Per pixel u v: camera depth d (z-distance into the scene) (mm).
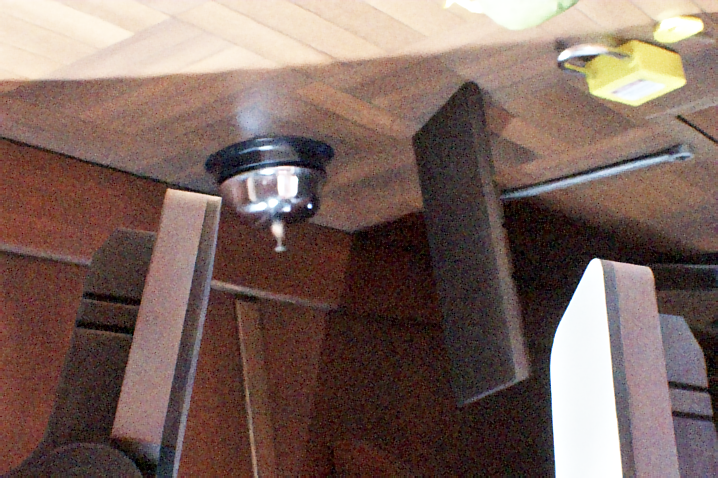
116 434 125
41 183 724
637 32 684
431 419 1054
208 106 705
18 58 614
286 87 693
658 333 147
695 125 852
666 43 704
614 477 135
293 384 901
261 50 642
